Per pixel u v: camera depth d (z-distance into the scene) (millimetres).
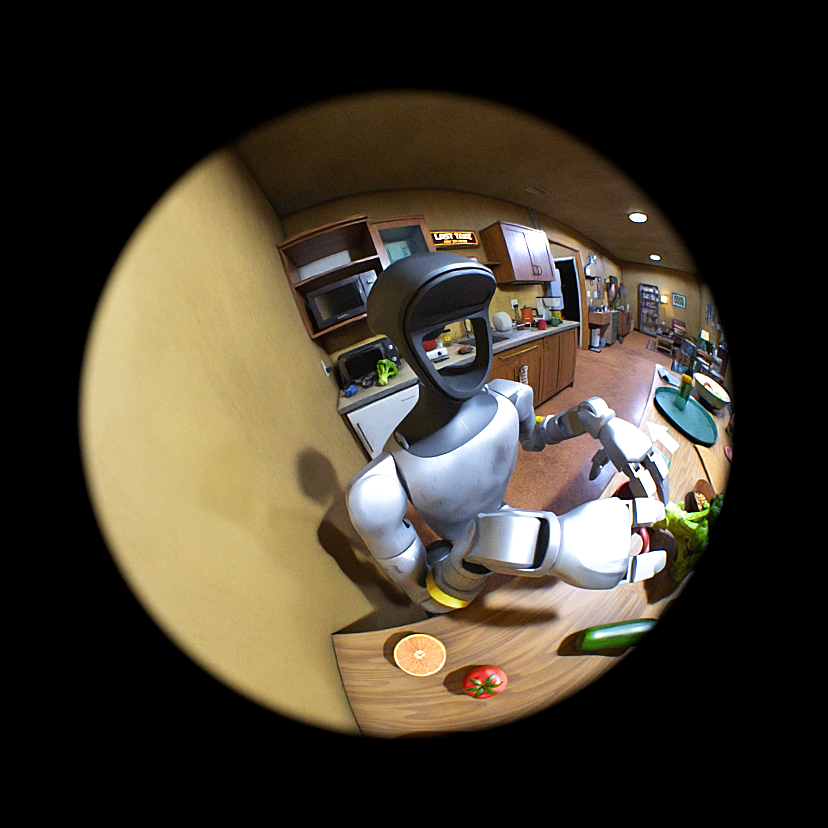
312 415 616
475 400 223
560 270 3625
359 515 164
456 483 190
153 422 67
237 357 268
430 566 207
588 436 1143
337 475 609
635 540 85
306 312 950
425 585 170
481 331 165
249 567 120
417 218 813
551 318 1281
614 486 187
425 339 175
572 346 1471
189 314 127
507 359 1251
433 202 944
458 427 200
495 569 95
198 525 87
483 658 73
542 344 1300
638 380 1231
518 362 1298
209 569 66
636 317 2298
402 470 192
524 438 368
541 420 344
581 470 952
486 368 169
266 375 379
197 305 143
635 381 1255
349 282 893
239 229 224
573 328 1353
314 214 777
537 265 1169
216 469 153
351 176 520
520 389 256
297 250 726
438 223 1077
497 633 103
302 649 74
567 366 1572
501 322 1333
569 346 1452
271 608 100
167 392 93
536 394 1558
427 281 95
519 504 1003
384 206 896
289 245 636
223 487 153
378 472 193
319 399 766
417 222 828
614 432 145
